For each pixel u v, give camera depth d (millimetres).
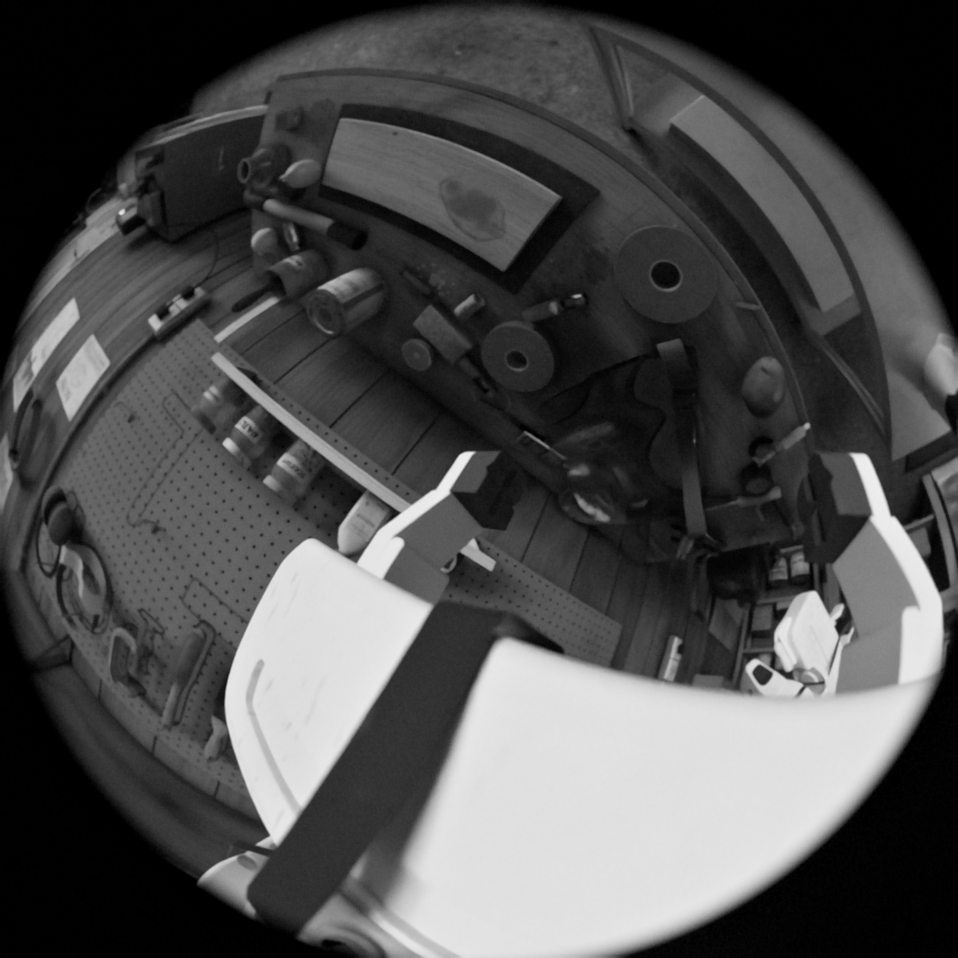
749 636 1381
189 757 139
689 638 941
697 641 975
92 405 186
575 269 298
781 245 298
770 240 327
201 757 158
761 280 520
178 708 183
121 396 240
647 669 762
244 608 335
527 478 723
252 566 364
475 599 541
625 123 264
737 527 502
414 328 500
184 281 357
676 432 363
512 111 119
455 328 445
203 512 336
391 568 64
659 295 254
